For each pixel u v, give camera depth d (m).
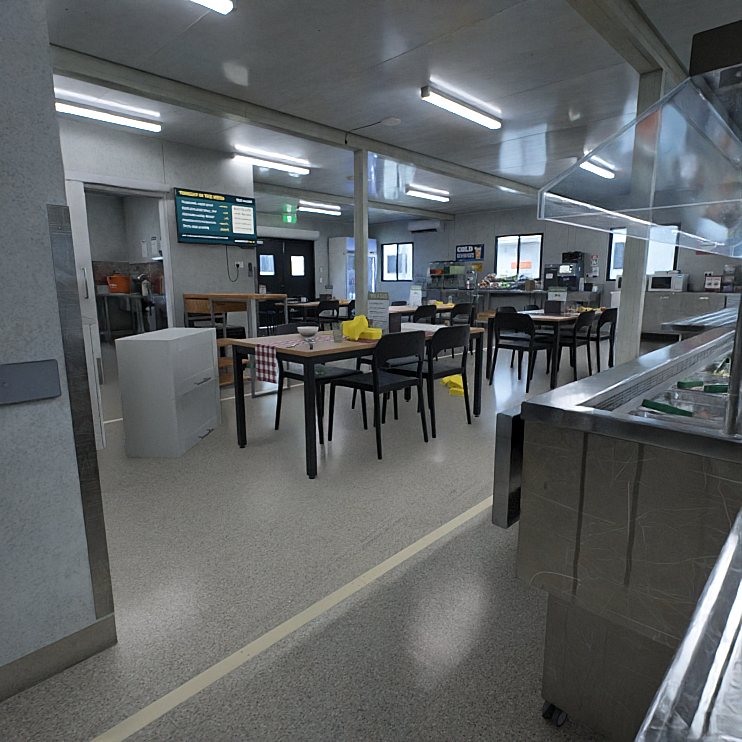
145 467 2.930
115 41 3.230
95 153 4.985
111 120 4.581
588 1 2.548
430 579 1.821
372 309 3.569
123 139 5.157
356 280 5.741
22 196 1.199
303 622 1.591
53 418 1.306
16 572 1.288
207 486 2.655
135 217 8.852
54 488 1.329
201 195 5.750
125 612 1.645
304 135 4.872
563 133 5.289
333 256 12.716
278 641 1.510
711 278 8.189
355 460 3.032
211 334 3.614
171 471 2.867
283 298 4.869
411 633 1.542
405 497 2.511
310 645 1.493
